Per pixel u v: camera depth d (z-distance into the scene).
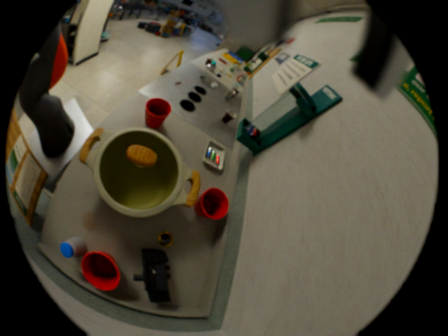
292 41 0.919
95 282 0.125
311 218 0.243
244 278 0.283
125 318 0.099
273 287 0.207
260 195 0.427
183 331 0.142
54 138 0.225
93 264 0.174
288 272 0.208
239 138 0.517
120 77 1.456
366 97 0.193
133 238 0.310
